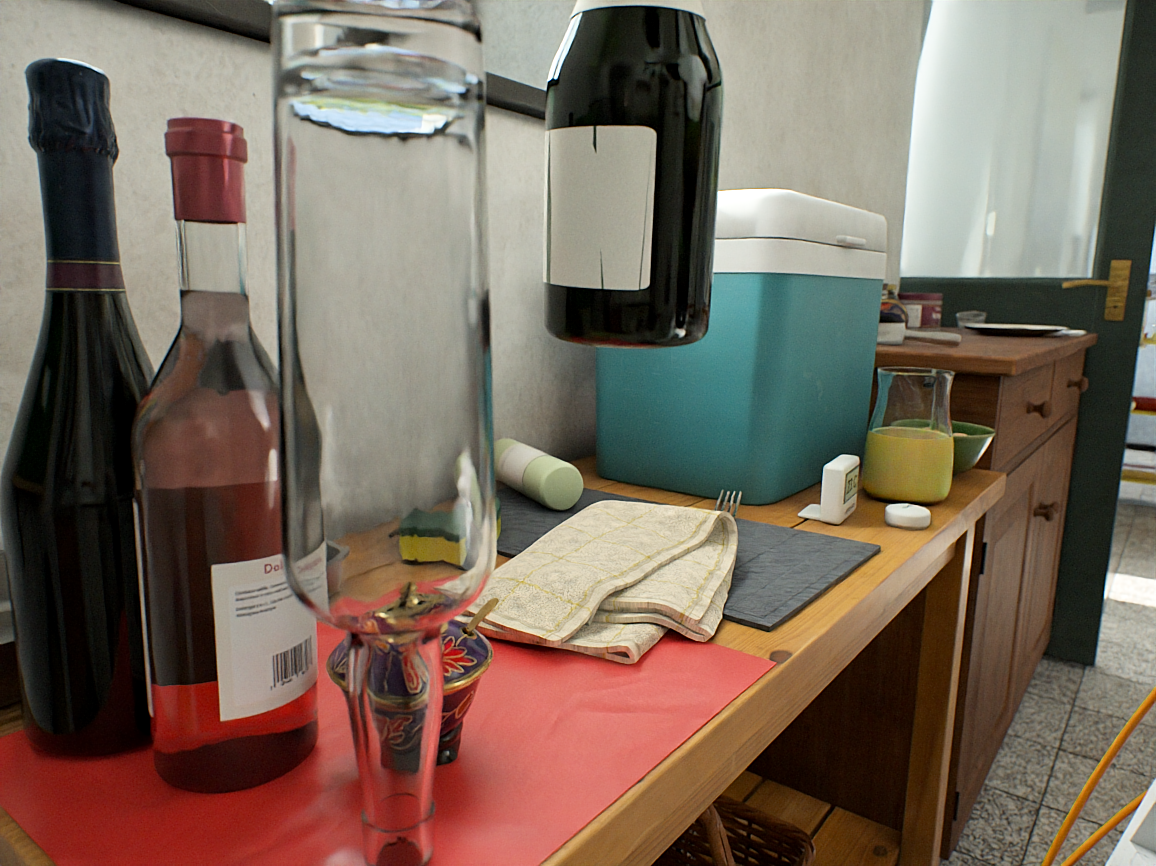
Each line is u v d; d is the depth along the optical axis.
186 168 0.345
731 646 0.542
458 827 0.354
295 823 0.354
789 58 1.542
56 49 0.588
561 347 1.100
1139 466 3.894
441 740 0.397
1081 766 1.735
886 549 0.755
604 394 0.993
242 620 0.359
